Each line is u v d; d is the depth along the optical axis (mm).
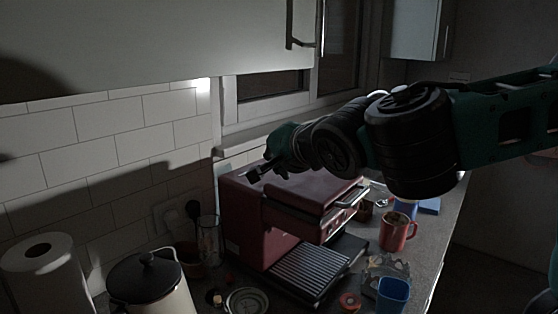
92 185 593
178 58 350
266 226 660
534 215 1835
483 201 2036
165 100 691
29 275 413
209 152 836
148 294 399
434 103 217
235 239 722
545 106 219
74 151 550
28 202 500
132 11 292
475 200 2072
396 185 256
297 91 1220
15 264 422
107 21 275
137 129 650
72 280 470
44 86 245
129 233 686
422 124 217
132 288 405
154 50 323
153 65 327
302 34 534
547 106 219
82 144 560
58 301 449
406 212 912
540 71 262
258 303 641
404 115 221
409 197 251
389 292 603
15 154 470
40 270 420
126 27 292
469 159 233
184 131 754
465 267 1973
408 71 2170
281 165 440
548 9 1539
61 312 456
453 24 1816
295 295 640
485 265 1980
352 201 552
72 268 471
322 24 500
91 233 610
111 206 637
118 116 608
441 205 1068
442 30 1548
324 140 305
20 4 217
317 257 740
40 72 240
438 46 1530
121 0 280
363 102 315
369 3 1586
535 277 1842
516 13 1640
